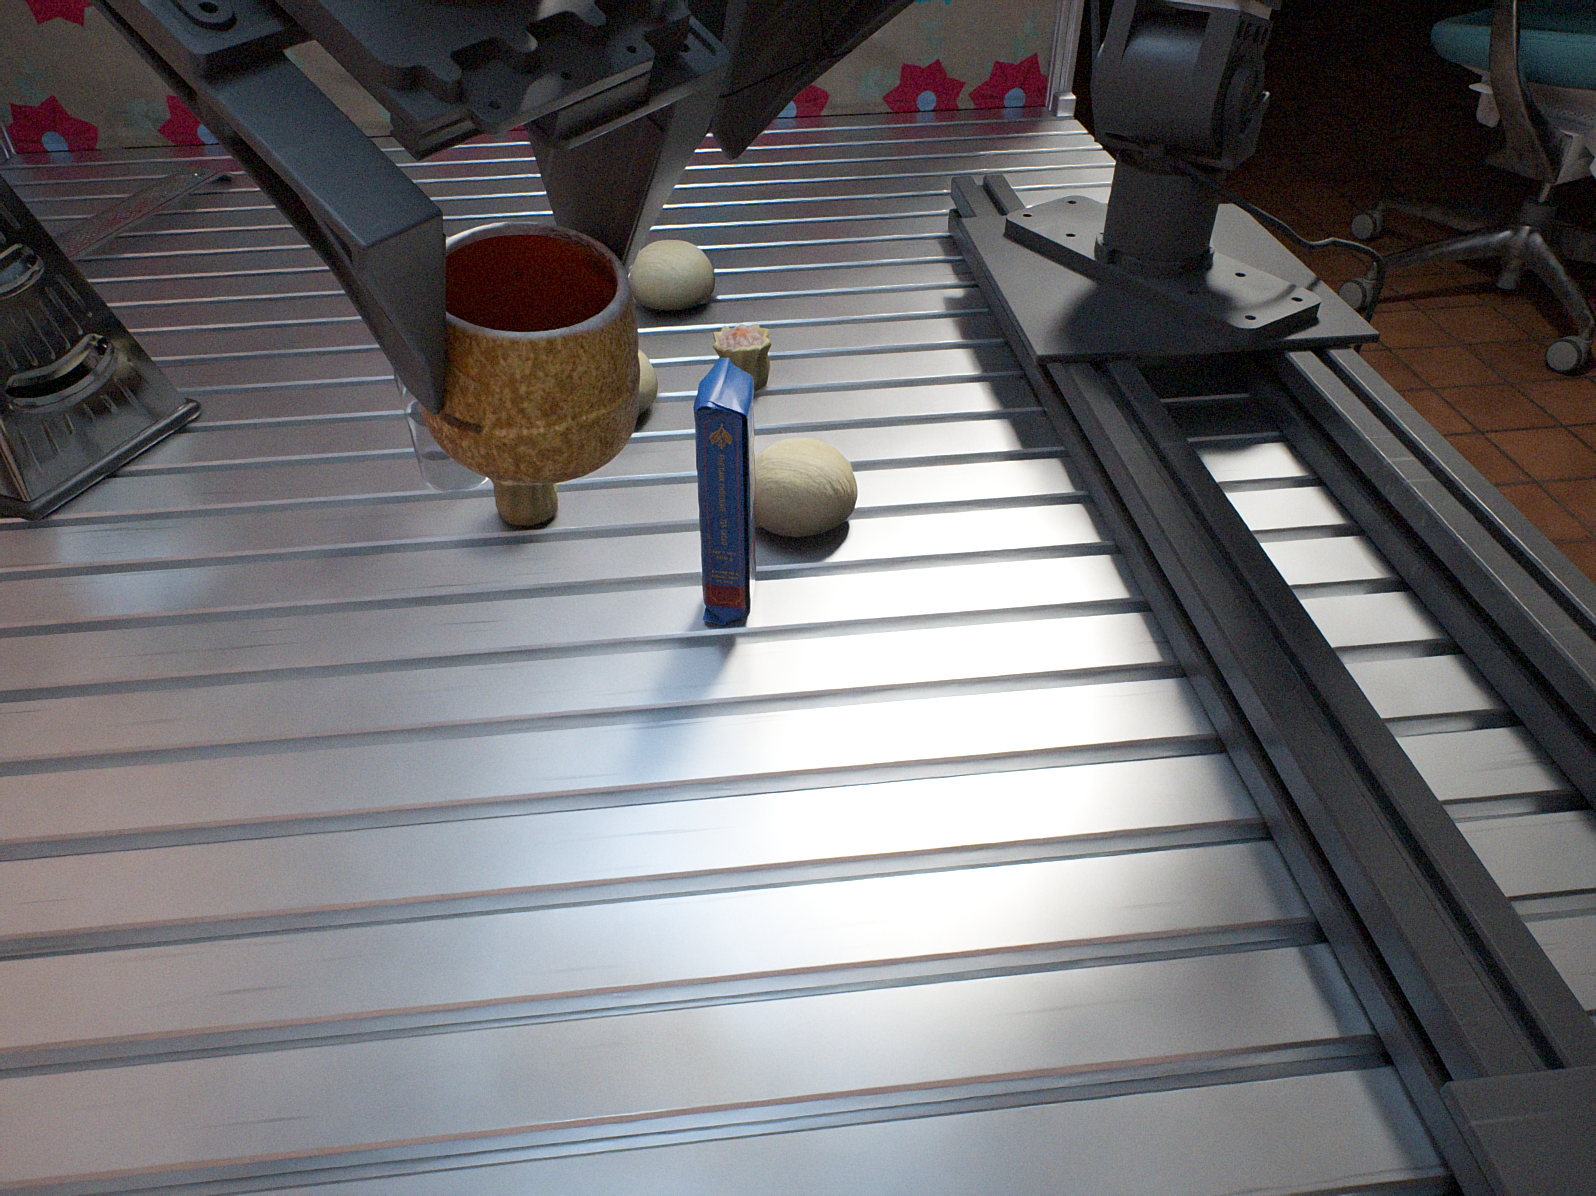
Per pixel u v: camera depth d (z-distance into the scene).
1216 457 0.605
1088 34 4.107
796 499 0.531
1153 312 0.637
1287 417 0.614
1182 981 0.367
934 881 0.398
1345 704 0.407
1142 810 0.421
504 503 0.556
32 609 0.520
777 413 0.646
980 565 0.536
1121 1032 0.353
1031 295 0.656
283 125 0.232
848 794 0.429
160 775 0.441
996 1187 0.318
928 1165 0.323
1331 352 0.611
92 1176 0.324
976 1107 0.348
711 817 0.421
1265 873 0.399
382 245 0.229
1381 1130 0.329
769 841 0.412
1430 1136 0.327
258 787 0.435
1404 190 2.883
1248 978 0.367
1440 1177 0.319
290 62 0.240
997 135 1.017
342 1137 0.331
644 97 0.264
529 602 0.519
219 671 0.487
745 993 0.377
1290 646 0.433
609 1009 0.375
